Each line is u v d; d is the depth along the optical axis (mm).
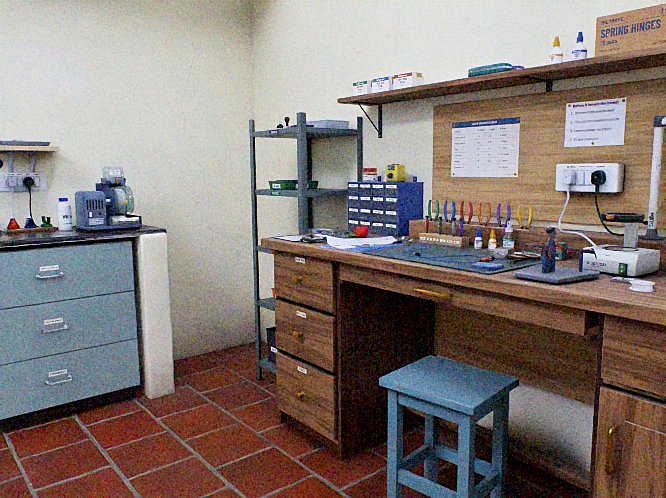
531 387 2019
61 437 2250
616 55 1501
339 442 2047
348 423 2055
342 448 2048
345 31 2617
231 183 3266
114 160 2827
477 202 2110
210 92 3123
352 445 2080
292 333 2187
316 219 2933
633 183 1665
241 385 2780
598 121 1728
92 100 2731
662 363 1131
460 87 1977
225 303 3322
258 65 3227
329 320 1991
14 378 2263
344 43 2631
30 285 2266
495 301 1432
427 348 2303
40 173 2610
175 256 3090
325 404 2059
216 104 3154
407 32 2320
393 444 1684
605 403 1231
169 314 2636
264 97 3210
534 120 1896
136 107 2871
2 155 2512
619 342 1195
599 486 1261
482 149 2069
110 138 2804
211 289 3253
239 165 3287
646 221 1587
